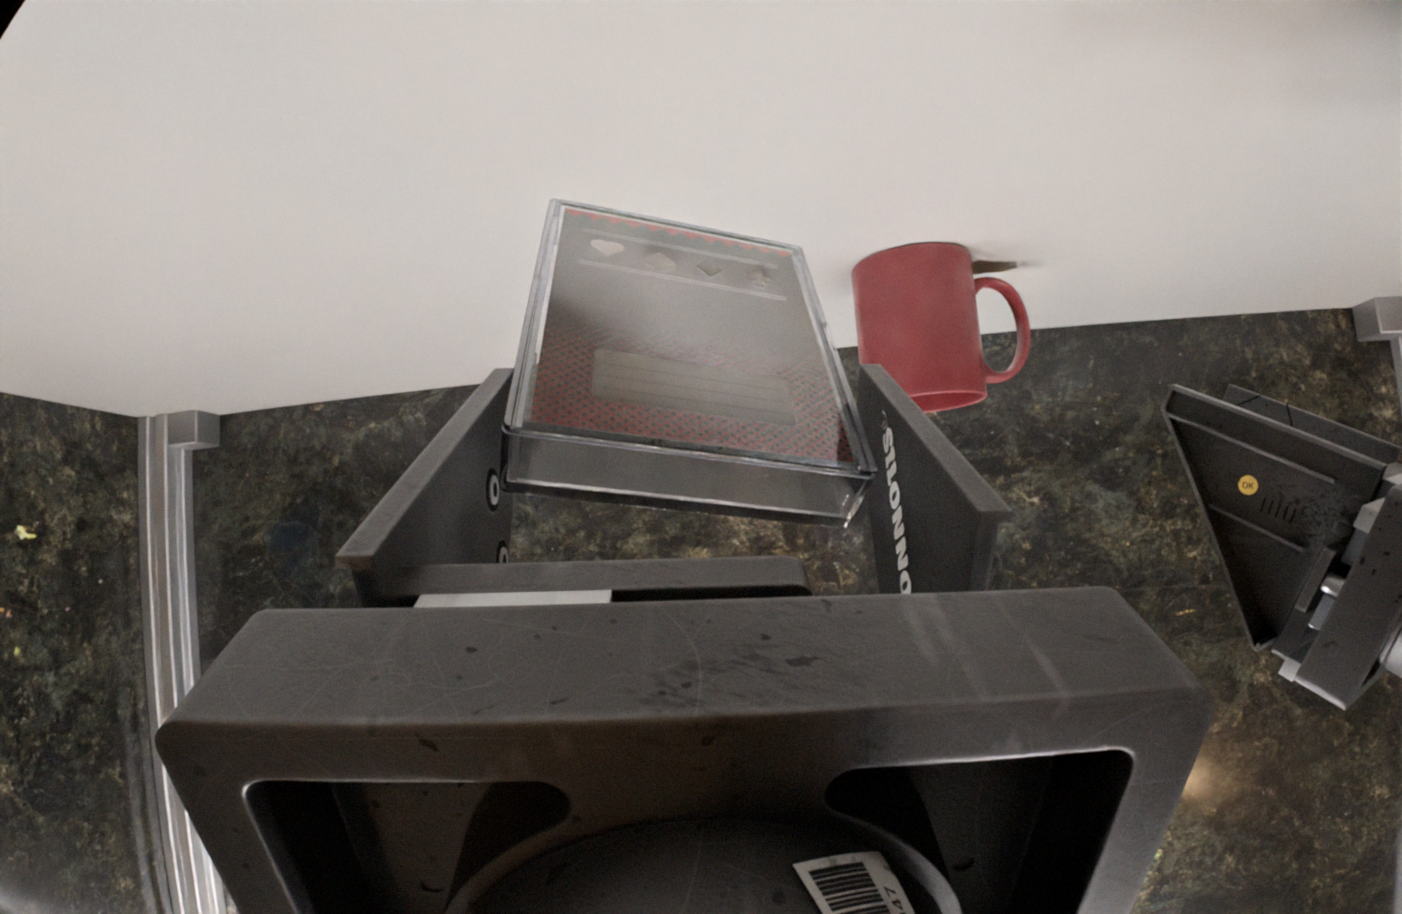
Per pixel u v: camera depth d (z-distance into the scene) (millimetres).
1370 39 250
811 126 317
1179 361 686
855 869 67
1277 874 644
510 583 89
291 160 299
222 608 752
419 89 263
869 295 476
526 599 85
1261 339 680
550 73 264
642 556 717
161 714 713
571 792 66
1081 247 486
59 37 193
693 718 63
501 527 142
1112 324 694
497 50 247
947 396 522
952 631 75
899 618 77
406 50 240
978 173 371
